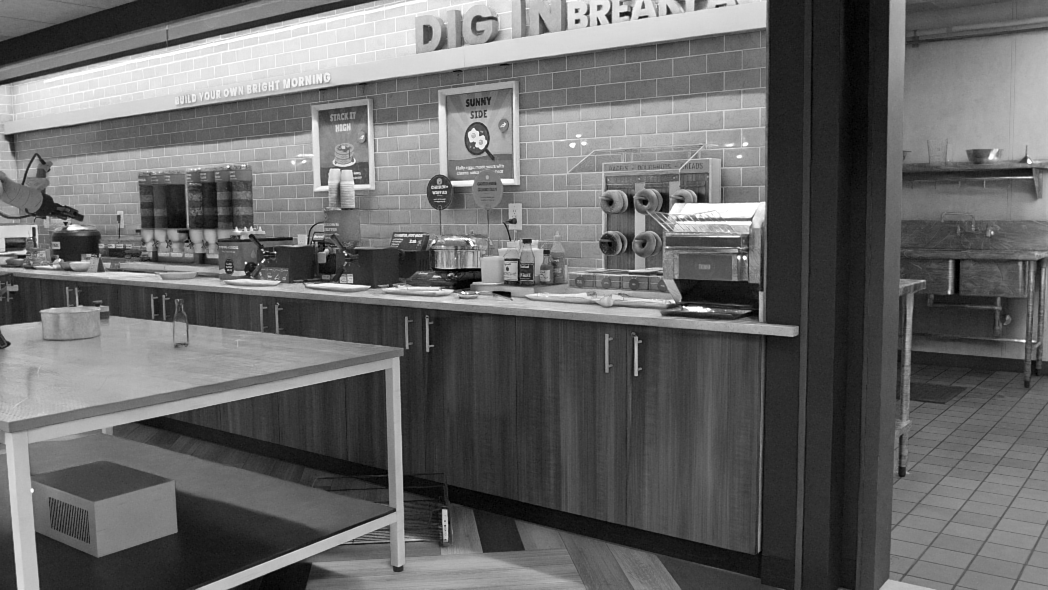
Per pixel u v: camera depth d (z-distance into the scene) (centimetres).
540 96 424.9
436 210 470.8
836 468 284.8
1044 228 642.4
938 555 319.7
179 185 567.1
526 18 425.8
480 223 453.5
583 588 297.7
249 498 321.8
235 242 493.1
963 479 408.0
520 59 419.4
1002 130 657.7
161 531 283.0
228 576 255.1
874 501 285.0
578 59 410.4
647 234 373.7
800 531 288.3
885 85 272.4
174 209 566.8
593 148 409.6
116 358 291.8
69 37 549.1
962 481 405.1
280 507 311.8
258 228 563.0
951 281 632.2
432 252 425.3
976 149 644.2
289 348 309.5
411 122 476.3
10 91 753.2
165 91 613.4
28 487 208.3
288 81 520.0
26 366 277.9
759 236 302.8
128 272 575.8
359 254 441.2
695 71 376.0
